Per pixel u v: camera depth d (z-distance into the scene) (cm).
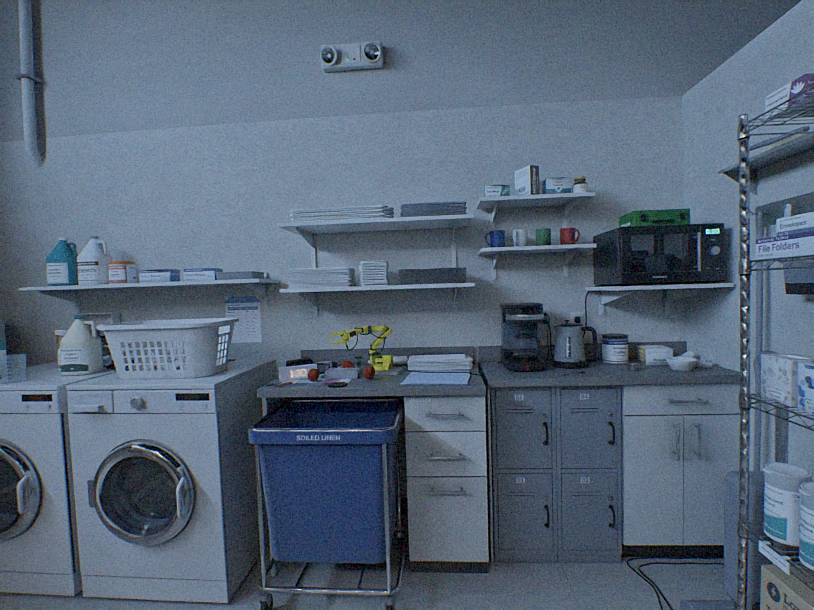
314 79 245.3
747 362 127.2
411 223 220.5
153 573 180.7
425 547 189.8
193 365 187.7
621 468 196.2
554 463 198.4
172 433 177.4
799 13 152.9
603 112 233.9
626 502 195.0
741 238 126.8
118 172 256.6
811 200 151.2
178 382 180.0
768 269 116.8
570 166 236.4
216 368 197.5
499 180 239.7
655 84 231.2
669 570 192.3
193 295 256.1
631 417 193.3
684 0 228.2
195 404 175.6
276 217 250.3
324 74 244.8
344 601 180.5
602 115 234.0
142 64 252.8
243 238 252.3
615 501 197.0
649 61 230.9
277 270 251.5
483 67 237.8
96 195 258.3
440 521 188.8
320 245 248.9
